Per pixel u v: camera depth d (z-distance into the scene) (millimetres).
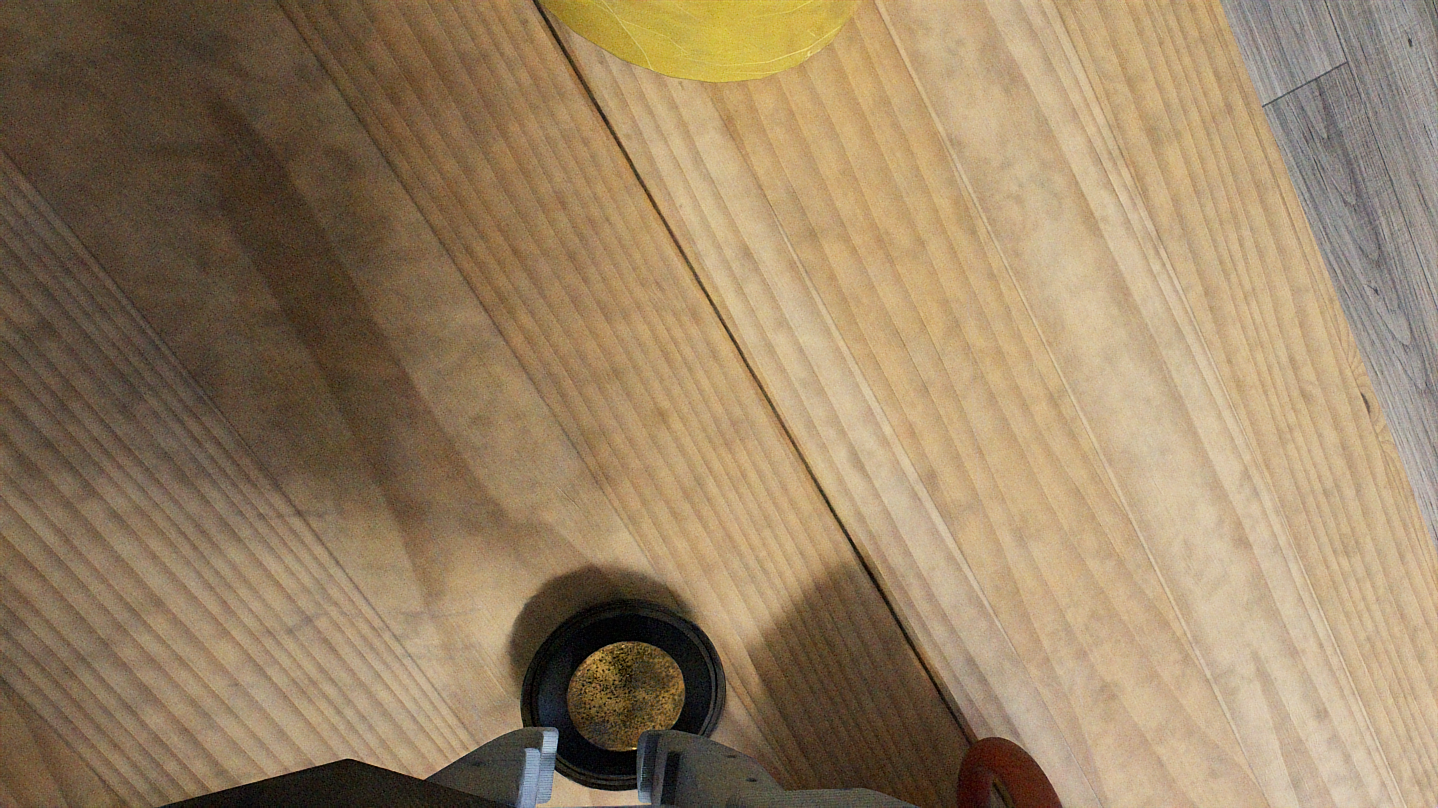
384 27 150
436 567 156
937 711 199
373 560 152
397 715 155
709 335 175
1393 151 1262
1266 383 235
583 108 163
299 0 145
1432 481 1323
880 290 189
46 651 136
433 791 91
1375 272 1256
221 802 79
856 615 190
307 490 148
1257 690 238
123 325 138
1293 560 242
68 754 137
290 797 80
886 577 192
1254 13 1146
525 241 160
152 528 140
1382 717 259
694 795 118
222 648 144
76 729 138
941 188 194
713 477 176
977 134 197
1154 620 223
